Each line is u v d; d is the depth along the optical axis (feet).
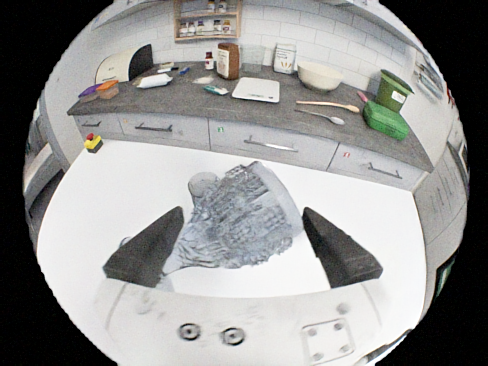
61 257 1.094
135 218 1.555
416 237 1.492
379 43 2.101
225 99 2.114
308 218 0.453
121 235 1.426
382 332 0.864
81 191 1.674
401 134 1.832
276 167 2.061
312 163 2.438
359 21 1.917
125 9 1.484
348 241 0.328
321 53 2.757
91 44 2.715
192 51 3.187
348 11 1.833
